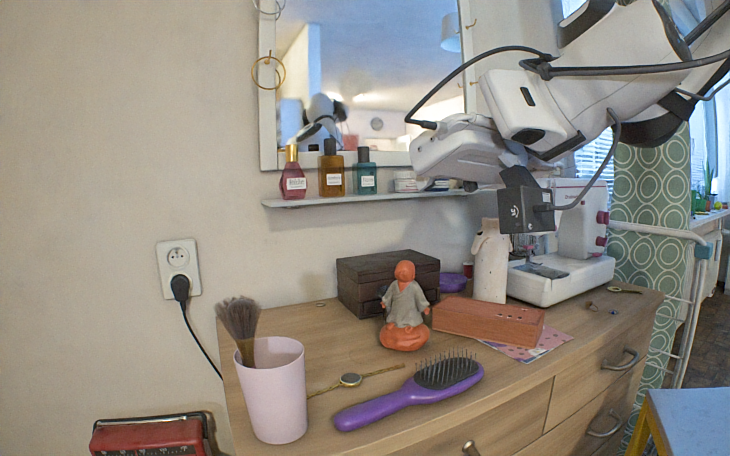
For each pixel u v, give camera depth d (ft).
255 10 2.084
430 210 2.903
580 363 1.662
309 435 1.105
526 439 1.547
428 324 2.021
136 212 1.955
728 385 4.049
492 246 2.119
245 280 2.325
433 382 1.298
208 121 2.081
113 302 1.941
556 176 3.603
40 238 1.672
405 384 1.328
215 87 2.065
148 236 2.007
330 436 1.101
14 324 1.605
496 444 1.433
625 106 0.790
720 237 7.090
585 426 1.874
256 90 2.184
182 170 2.053
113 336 1.955
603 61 0.755
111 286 1.927
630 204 2.648
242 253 2.294
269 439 1.041
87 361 1.877
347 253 2.630
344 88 2.397
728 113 5.859
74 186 1.749
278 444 1.046
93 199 1.818
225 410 2.356
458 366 1.303
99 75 1.715
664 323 2.551
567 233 2.495
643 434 1.524
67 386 1.809
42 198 1.653
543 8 3.274
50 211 1.689
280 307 2.365
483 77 0.945
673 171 2.334
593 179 0.916
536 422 1.558
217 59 2.038
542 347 1.612
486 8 2.918
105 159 1.821
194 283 2.144
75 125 1.697
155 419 1.765
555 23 3.383
